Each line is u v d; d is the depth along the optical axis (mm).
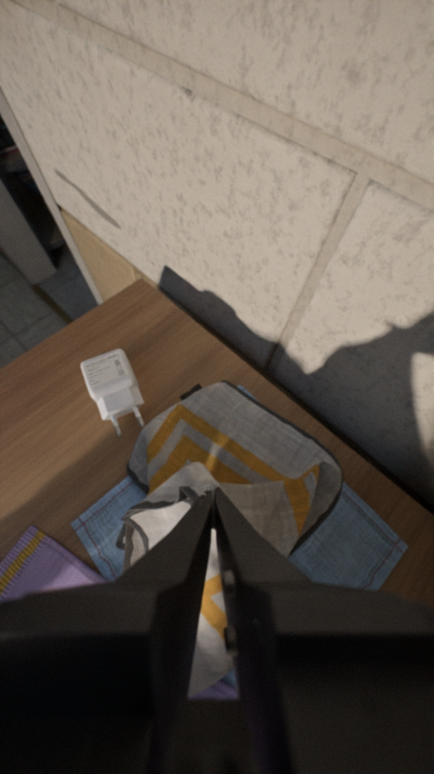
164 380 244
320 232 161
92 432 222
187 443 215
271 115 142
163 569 66
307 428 231
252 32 122
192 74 156
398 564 192
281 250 188
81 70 209
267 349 281
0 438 217
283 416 234
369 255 149
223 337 339
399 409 208
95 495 202
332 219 152
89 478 207
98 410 230
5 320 1349
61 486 204
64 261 1531
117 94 200
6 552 185
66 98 243
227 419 224
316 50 112
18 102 306
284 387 315
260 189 169
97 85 207
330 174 138
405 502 209
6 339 1304
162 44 153
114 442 219
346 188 138
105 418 213
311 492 180
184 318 274
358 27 100
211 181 191
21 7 212
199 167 191
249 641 58
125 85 189
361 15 98
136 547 167
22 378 239
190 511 95
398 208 126
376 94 108
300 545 191
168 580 62
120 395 216
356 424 258
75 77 218
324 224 156
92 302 1418
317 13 105
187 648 69
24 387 236
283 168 152
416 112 104
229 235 213
